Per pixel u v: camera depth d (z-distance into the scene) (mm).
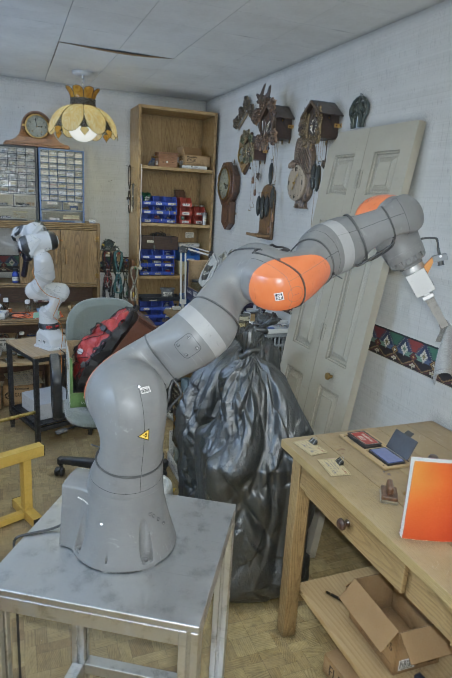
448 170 1948
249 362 2069
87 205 4122
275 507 2009
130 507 1161
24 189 3845
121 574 1157
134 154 3958
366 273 2238
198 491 2257
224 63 3006
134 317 2761
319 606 1849
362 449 1765
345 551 2455
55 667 1774
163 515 1227
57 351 3216
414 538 1312
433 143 2011
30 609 1095
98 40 2692
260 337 2475
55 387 2519
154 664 1807
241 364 2076
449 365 1390
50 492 2792
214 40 2579
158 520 1207
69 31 2568
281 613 1948
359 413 2514
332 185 2549
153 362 1199
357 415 2529
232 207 3772
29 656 1810
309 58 2798
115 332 2631
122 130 4077
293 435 1992
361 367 2224
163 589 1121
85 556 1180
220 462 1941
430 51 2007
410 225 1315
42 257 3038
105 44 2757
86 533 1189
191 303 1196
